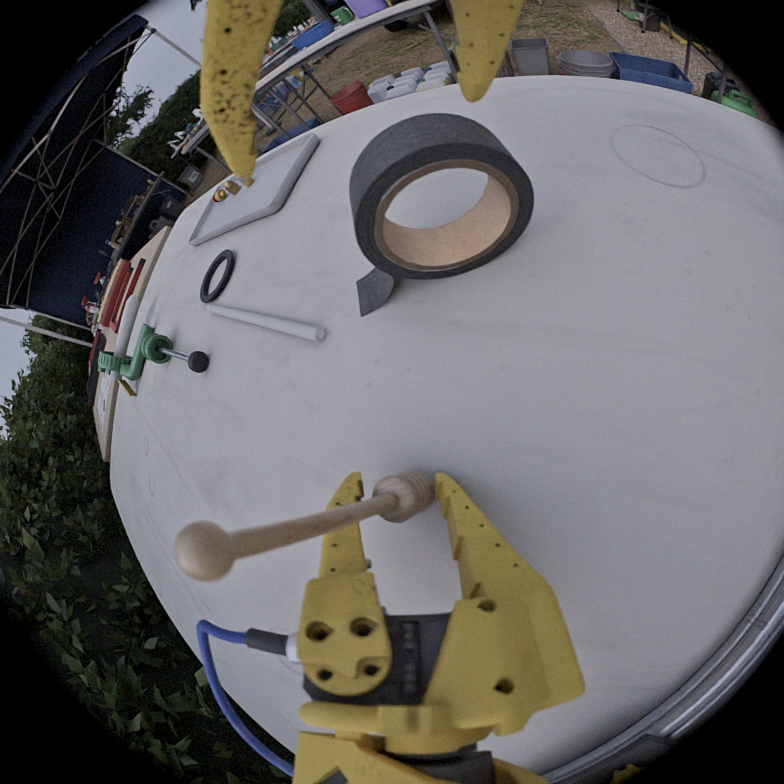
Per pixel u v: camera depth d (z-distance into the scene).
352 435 0.154
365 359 0.160
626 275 0.104
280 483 0.173
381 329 0.159
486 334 0.132
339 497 0.105
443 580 0.117
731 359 0.074
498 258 0.135
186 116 3.091
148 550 0.289
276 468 0.176
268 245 0.237
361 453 0.150
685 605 0.061
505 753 0.068
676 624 0.060
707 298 0.082
